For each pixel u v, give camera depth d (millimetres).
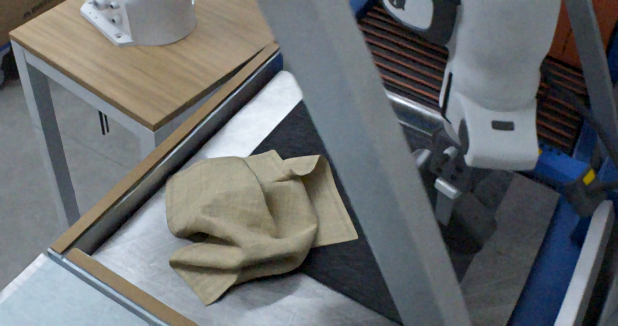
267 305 779
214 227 795
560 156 550
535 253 801
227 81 1105
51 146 1397
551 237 834
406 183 388
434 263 412
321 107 377
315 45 351
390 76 1036
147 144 1059
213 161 896
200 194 856
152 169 900
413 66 1052
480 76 534
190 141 945
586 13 706
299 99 1027
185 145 938
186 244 847
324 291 787
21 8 2255
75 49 1156
